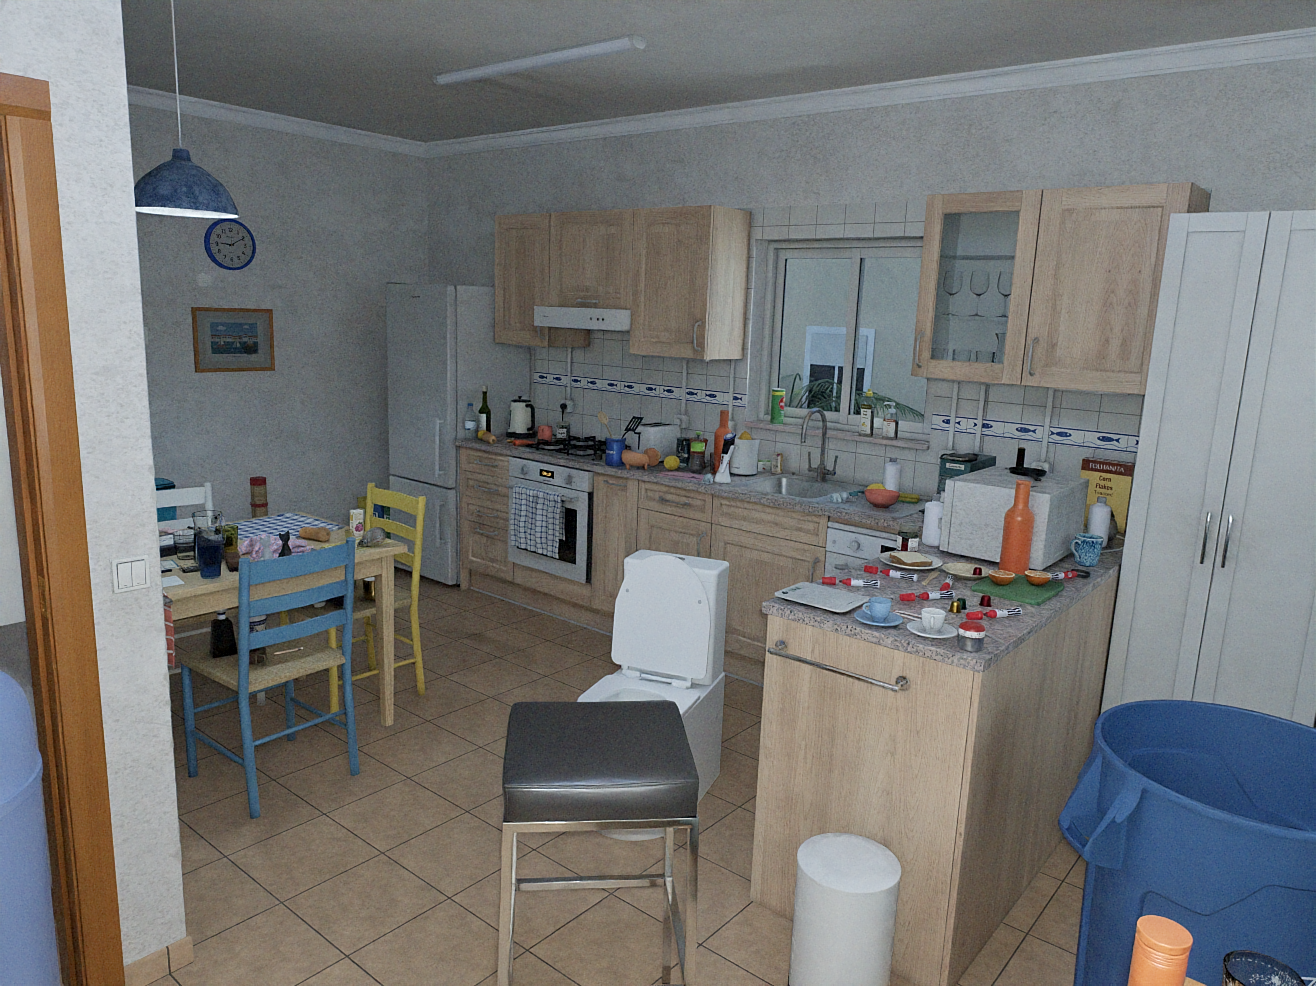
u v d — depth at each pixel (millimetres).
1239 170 3284
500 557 5239
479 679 4218
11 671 2517
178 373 5093
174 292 5012
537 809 1797
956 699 2221
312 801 3146
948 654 2218
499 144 5626
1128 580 3110
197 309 5101
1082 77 3551
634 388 5199
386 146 5842
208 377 5222
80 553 2012
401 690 4066
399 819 3058
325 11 3313
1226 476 2891
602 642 4745
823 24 3233
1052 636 2606
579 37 3508
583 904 2661
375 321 5992
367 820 3045
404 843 2924
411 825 3026
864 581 2711
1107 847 1978
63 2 1849
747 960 2458
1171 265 2913
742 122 4548
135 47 3913
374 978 2339
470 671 4305
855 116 4172
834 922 2187
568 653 4576
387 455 6218
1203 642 2991
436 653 4508
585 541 4727
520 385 5648
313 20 3427
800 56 3645
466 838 2965
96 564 2056
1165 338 2949
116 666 2122
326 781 3279
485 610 5165
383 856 2852
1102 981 2085
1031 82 3668
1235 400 2849
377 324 6006
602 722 2040
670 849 2276
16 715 1750
